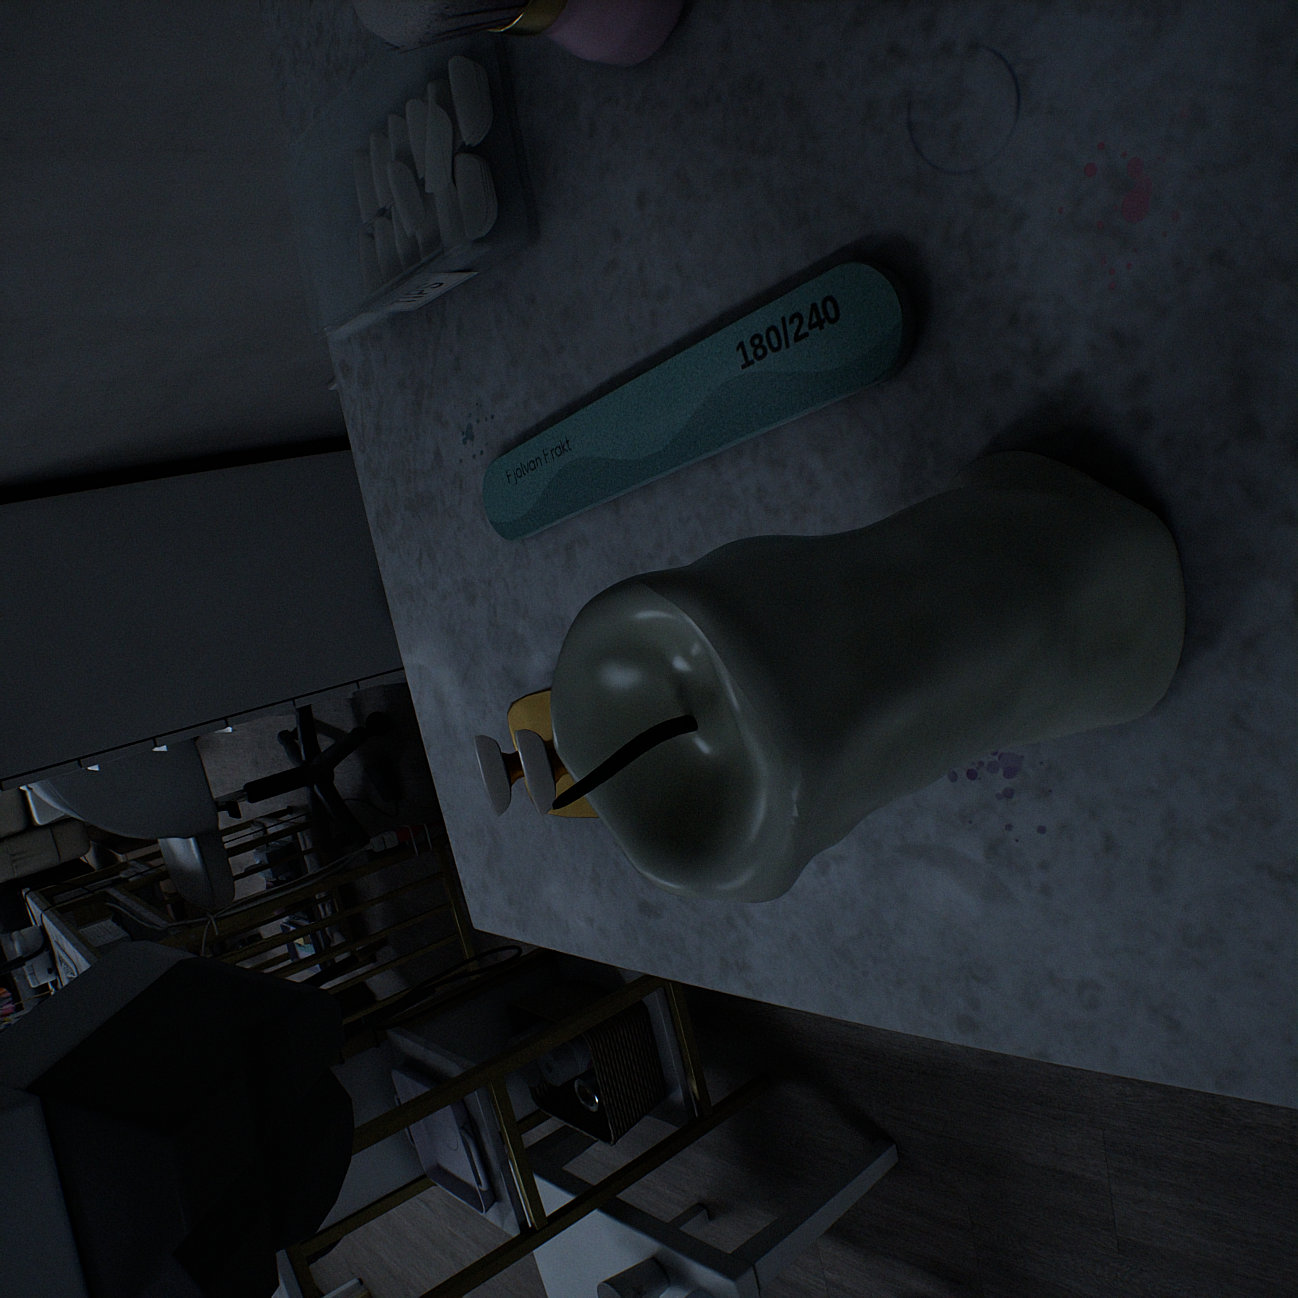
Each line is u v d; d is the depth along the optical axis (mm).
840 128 218
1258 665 177
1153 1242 1106
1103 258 181
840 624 131
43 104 508
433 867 2332
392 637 1741
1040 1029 231
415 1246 3241
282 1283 1076
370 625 1717
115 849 4028
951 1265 1370
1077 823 214
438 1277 3150
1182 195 168
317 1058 61
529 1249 1283
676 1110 1522
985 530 166
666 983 1473
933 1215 1377
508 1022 1623
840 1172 1365
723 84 239
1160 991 206
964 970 246
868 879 263
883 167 212
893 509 233
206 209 707
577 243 292
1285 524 168
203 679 1530
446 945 2385
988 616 149
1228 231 164
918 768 142
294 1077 58
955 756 148
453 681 404
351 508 1713
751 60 231
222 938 2513
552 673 351
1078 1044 224
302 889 1953
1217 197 163
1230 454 173
